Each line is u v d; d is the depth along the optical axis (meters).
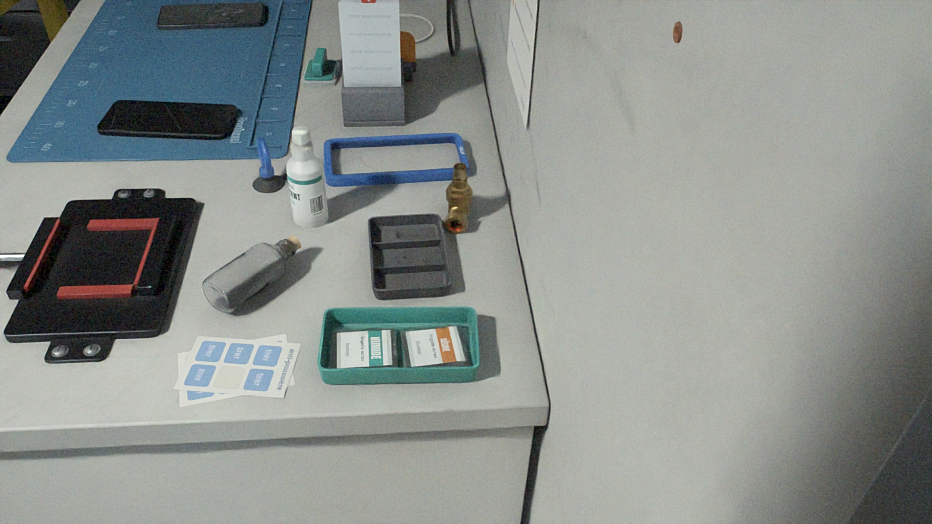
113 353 0.694
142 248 0.785
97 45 1.118
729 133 0.297
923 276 0.189
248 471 0.710
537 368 0.702
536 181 0.719
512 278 0.790
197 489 0.721
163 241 0.777
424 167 0.930
